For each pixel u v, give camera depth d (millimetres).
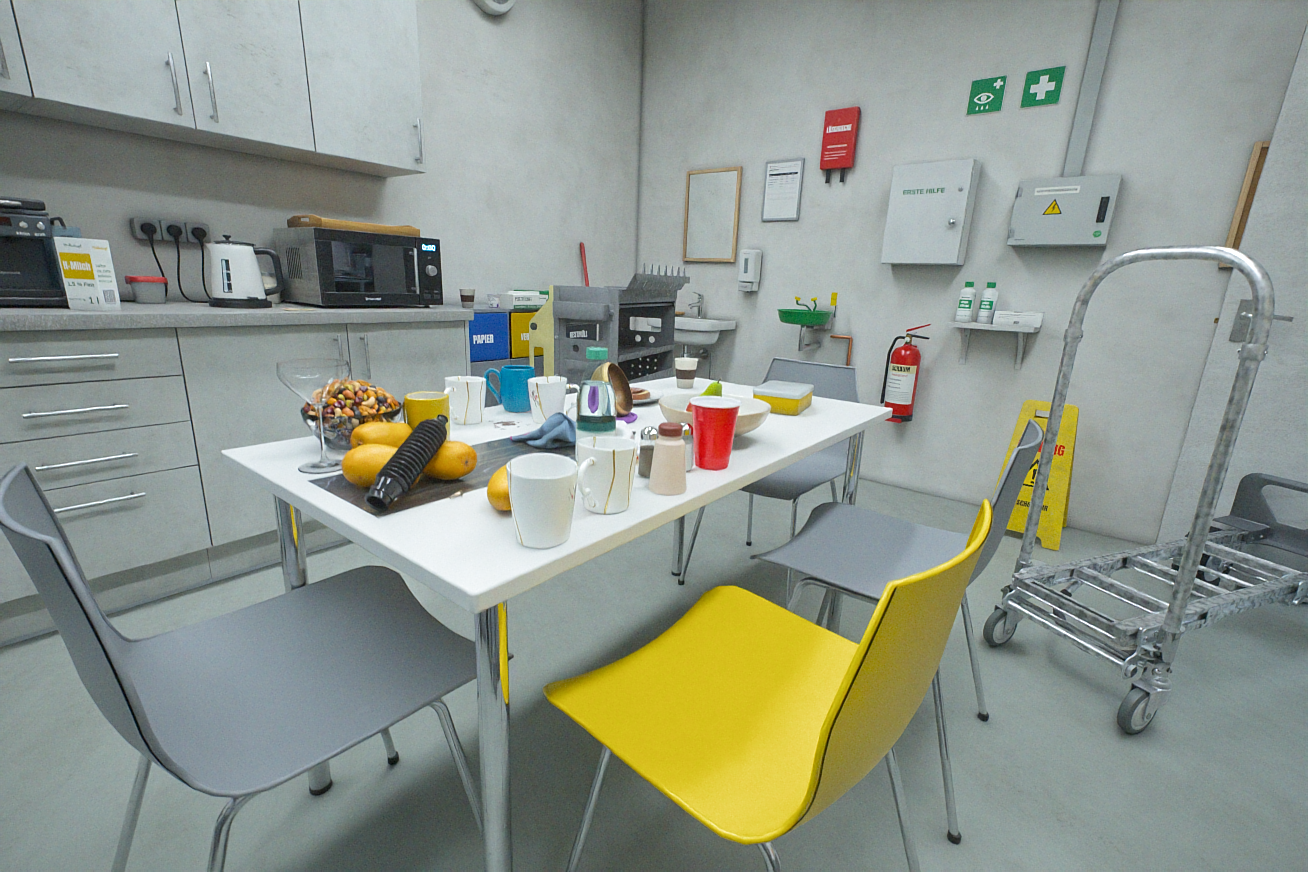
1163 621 1526
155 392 1778
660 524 869
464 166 3033
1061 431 2602
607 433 925
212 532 1959
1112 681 1722
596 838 1169
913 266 3080
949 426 3108
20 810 1195
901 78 2966
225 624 1015
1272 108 2242
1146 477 2649
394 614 1087
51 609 635
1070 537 2733
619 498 841
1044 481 1734
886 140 3056
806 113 3282
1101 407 2702
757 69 3410
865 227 3193
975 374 2990
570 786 1283
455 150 2980
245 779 711
